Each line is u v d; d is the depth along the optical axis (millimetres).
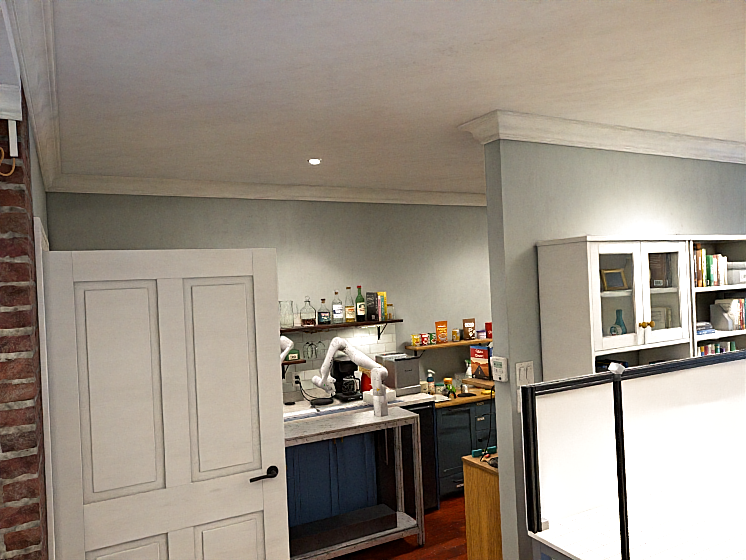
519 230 2827
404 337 4973
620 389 1896
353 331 4720
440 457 4568
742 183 3799
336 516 3786
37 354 1879
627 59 2097
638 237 2751
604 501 2477
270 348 2514
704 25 1839
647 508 2427
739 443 2959
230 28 1697
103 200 3825
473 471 3130
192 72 2028
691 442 2772
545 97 2498
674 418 2714
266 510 2496
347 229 4717
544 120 2804
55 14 1575
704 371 2831
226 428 2427
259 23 1673
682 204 3479
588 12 1702
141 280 2288
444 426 4602
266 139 2994
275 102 2396
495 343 2866
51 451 2127
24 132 1829
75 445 2163
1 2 1192
